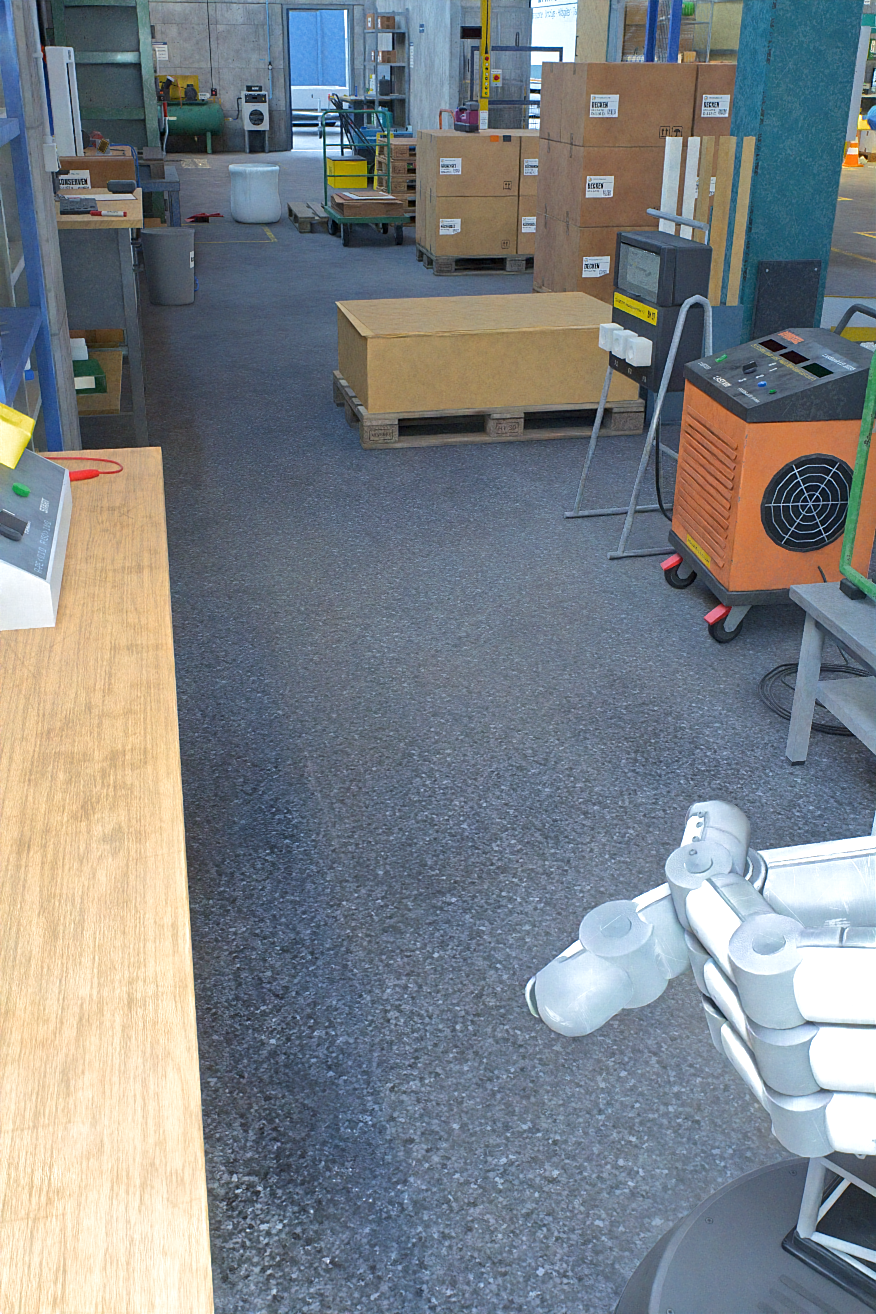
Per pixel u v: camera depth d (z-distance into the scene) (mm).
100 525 1675
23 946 887
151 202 10517
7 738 1155
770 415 3139
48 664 1295
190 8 19483
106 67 10028
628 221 6743
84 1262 655
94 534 1644
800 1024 361
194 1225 677
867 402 2540
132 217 4628
